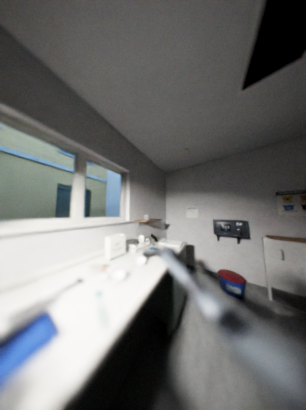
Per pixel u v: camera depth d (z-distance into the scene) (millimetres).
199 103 779
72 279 499
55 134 618
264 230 1221
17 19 441
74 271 569
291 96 734
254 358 163
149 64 575
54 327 288
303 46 500
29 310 339
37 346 242
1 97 444
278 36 472
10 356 225
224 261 1432
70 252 630
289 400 123
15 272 451
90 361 222
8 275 435
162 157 1521
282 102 774
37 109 539
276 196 1180
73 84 662
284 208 1139
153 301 844
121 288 438
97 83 658
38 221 554
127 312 331
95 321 304
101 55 542
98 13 428
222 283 1228
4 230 438
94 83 657
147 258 733
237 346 195
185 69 595
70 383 193
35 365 216
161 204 1873
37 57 548
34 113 529
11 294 407
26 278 467
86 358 226
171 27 461
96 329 282
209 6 415
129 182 1141
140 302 381
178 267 408
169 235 1974
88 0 402
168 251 508
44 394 181
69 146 700
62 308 346
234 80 645
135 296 395
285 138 1145
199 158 1552
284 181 1154
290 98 747
